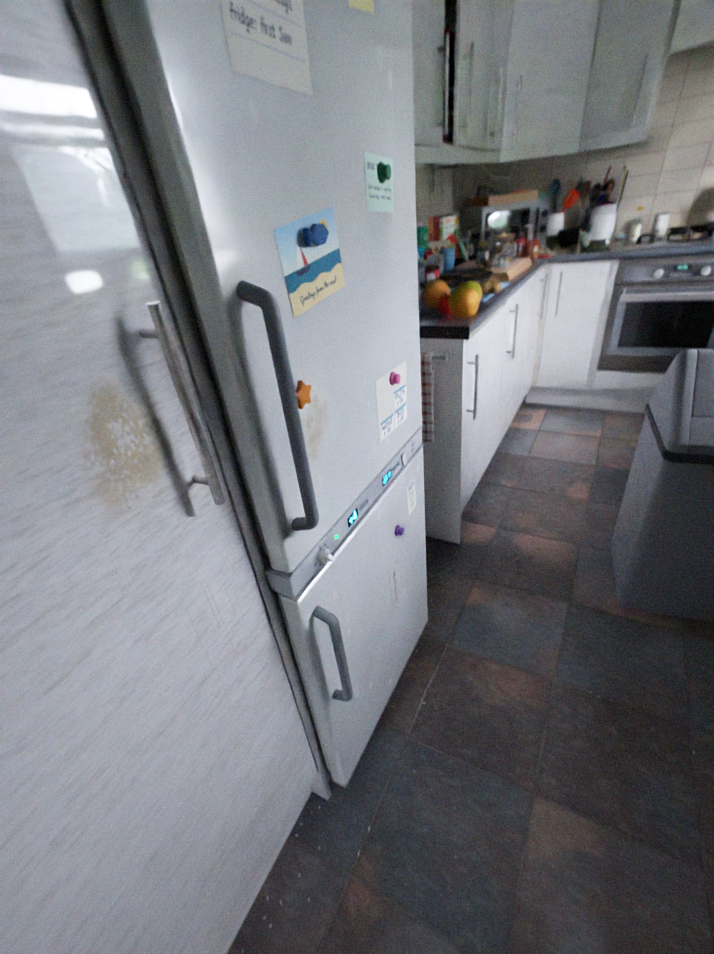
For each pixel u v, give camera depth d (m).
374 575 1.048
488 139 2.180
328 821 1.144
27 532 0.415
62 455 0.430
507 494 2.259
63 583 0.454
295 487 0.696
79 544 0.461
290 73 0.530
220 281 0.494
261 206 0.527
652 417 1.434
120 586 0.512
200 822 0.724
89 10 0.389
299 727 0.966
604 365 2.759
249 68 0.478
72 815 0.516
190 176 0.441
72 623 0.470
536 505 2.158
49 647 0.454
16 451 0.396
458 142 1.747
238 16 0.457
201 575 0.623
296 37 0.529
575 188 2.782
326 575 0.839
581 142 2.497
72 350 0.421
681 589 1.475
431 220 2.463
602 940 0.935
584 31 2.257
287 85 0.529
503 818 1.115
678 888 0.990
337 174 0.643
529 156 2.456
